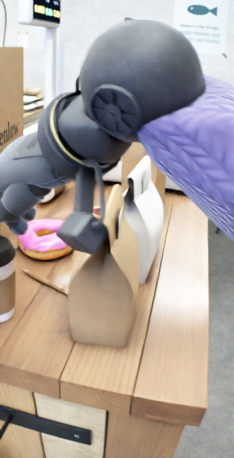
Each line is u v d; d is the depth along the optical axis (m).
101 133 0.191
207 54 2.544
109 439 0.443
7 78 0.534
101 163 0.242
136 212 0.498
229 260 2.338
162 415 0.367
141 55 0.159
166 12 2.459
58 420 0.446
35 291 0.509
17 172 0.270
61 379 0.374
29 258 0.585
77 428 0.440
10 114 0.573
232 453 1.141
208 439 1.200
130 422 0.412
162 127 0.173
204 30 2.461
